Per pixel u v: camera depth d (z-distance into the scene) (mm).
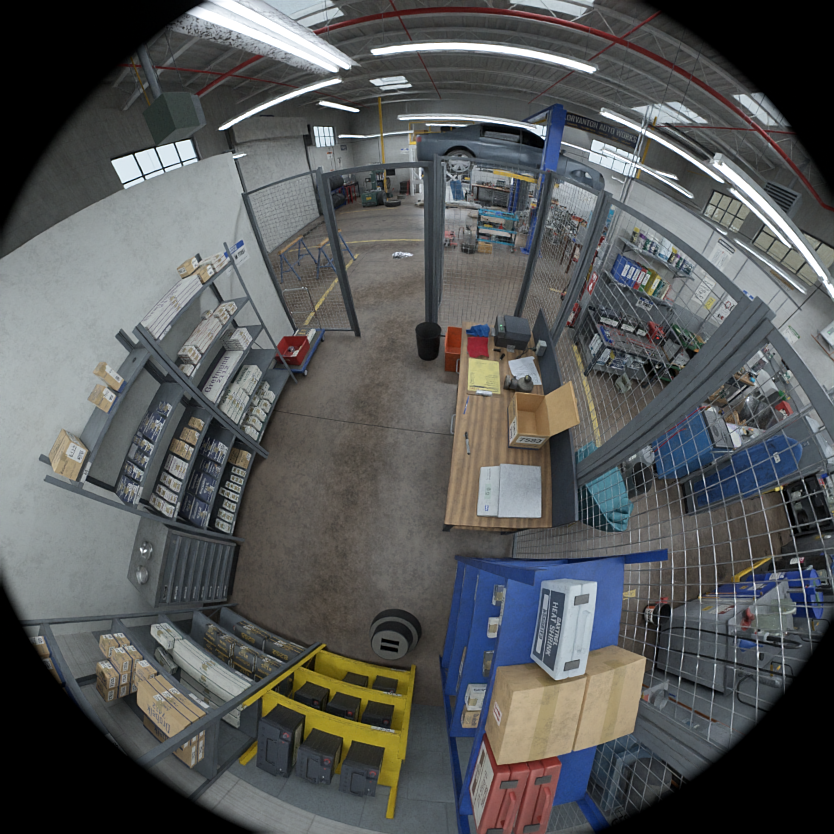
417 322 3347
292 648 1110
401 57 1936
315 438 2443
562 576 550
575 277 1162
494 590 852
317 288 3998
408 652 1240
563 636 337
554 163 2843
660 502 1892
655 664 860
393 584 1719
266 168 3853
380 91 4152
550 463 1359
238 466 1996
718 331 308
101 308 575
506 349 1840
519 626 480
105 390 570
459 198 7690
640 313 2453
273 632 1337
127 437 905
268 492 2110
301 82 2279
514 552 1749
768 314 156
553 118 2021
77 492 358
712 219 2720
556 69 1665
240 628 1077
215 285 1584
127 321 807
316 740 369
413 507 2093
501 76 2654
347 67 459
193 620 863
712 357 333
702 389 378
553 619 406
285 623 1413
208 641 771
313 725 456
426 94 4530
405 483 2211
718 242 1112
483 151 3401
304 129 4035
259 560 1725
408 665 1286
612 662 287
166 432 1304
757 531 1228
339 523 1998
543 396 1389
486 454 1405
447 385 2776
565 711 215
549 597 470
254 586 1569
